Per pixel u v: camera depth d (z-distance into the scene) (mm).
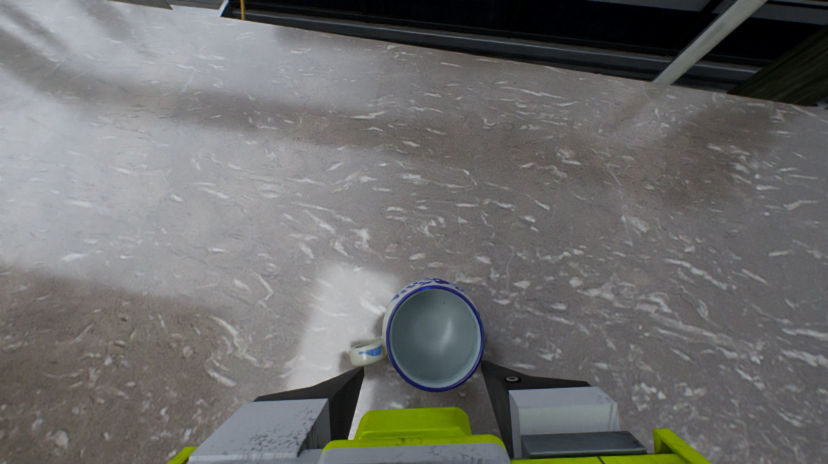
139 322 212
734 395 187
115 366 203
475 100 269
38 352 207
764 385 188
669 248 219
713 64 1364
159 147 262
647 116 258
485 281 215
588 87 270
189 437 188
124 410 194
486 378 152
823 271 211
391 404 191
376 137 259
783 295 206
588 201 234
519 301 210
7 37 314
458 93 272
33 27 318
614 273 215
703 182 236
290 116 269
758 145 246
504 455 67
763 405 185
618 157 246
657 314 204
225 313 213
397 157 252
